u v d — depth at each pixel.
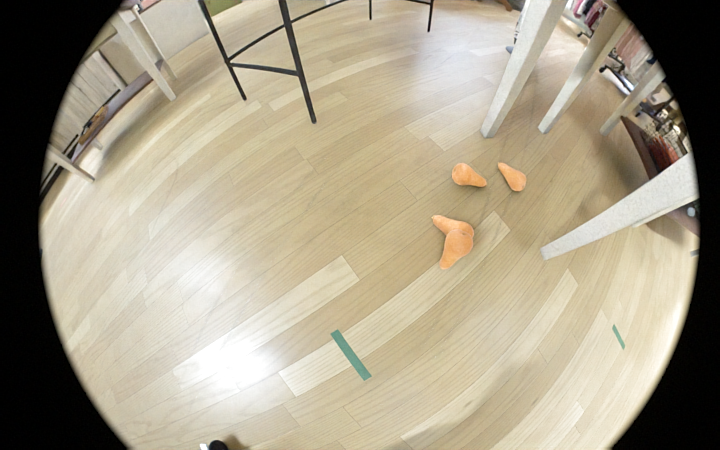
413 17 1.243
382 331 0.512
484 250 0.578
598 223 0.332
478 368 0.460
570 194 0.641
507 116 0.784
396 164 0.685
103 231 0.633
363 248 0.591
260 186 0.671
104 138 0.993
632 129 0.569
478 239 0.591
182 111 0.902
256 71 0.966
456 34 1.122
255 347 0.492
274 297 0.545
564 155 0.713
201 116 0.853
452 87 0.846
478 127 0.750
